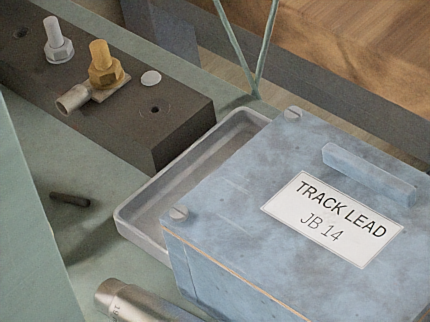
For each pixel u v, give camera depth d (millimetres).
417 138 862
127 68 787
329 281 588
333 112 1006
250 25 872
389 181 613
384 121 880
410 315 565
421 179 627
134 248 715
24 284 240
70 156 779
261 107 786
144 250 707
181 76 820
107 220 734
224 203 635
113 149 770
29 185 228
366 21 802
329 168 642
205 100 754
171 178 741
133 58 794
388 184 612
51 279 246
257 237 615
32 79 795
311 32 822
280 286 590
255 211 628
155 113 752
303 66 911
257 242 613
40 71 798
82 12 889
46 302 248
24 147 792
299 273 594
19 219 230
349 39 795
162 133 738
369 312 570
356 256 596
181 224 629
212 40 1075
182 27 1070
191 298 673
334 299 579
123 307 653
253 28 872
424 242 596
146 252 711
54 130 800
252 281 599
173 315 642
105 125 755
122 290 659
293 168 646
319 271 593
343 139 656
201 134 761
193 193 644
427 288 575
